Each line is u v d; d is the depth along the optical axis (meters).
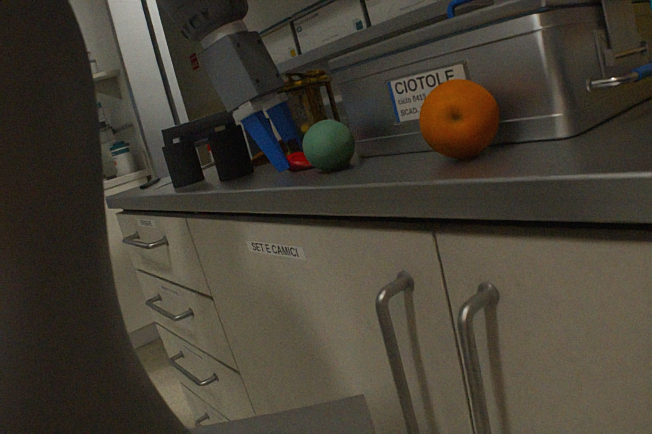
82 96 0.242
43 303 0.210
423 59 0.501
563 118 0.410
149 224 1.041
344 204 0.485
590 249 0.316
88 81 0.252
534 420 0.401
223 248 0.775
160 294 1.167
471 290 0.412
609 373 0.332
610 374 0.331
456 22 0.457
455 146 0.421
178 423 0.297
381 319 0.451
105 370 0.237
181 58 5.171
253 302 0.757
